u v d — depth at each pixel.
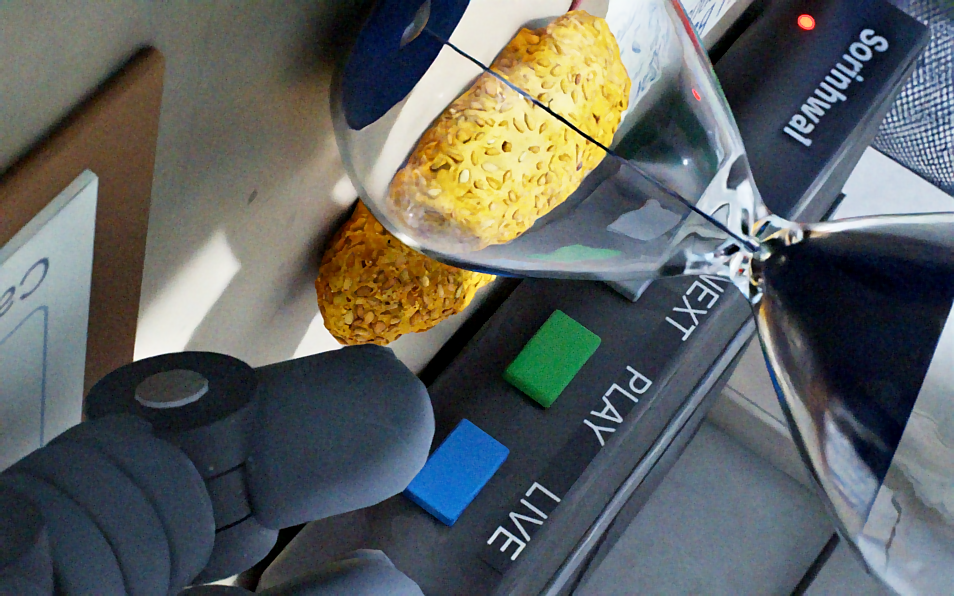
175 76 0.229
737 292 0.501
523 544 0.436
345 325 0.320
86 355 0.249
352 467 0.234
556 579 0.521
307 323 0.347
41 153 0.206
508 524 0.438
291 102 0.270
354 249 0.318
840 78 0.554
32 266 0.213
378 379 0.236
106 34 0.206
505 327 0.471
